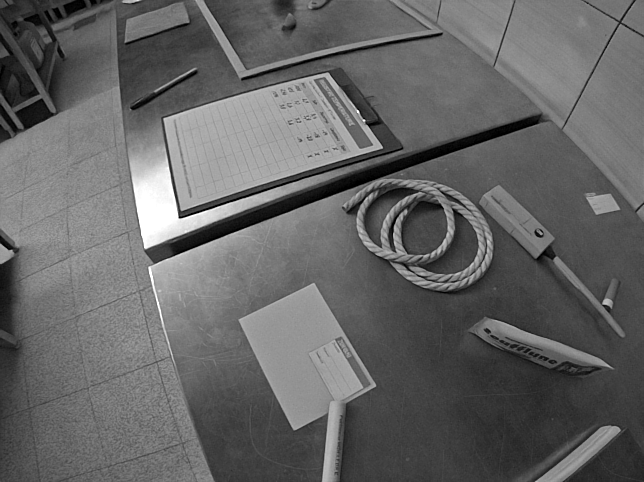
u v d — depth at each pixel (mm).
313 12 785
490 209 476
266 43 711
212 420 358
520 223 452
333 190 535
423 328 407
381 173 552
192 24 780
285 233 473
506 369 379
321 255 456
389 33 730
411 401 366
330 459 324
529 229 447
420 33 721
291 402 368
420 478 325
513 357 385
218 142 554
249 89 628
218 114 589
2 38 2001
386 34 727
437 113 590
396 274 442
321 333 406
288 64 657
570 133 588
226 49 693
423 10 814
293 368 386
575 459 293
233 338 404
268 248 462
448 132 567
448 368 383
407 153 543
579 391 358
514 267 443
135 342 1279
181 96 626
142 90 645
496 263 447
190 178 518
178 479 1037
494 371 379
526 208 490
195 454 1084
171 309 421
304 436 350
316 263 451
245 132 564
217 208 495
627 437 284
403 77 642
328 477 316
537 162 536
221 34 729
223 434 351
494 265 446
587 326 398
